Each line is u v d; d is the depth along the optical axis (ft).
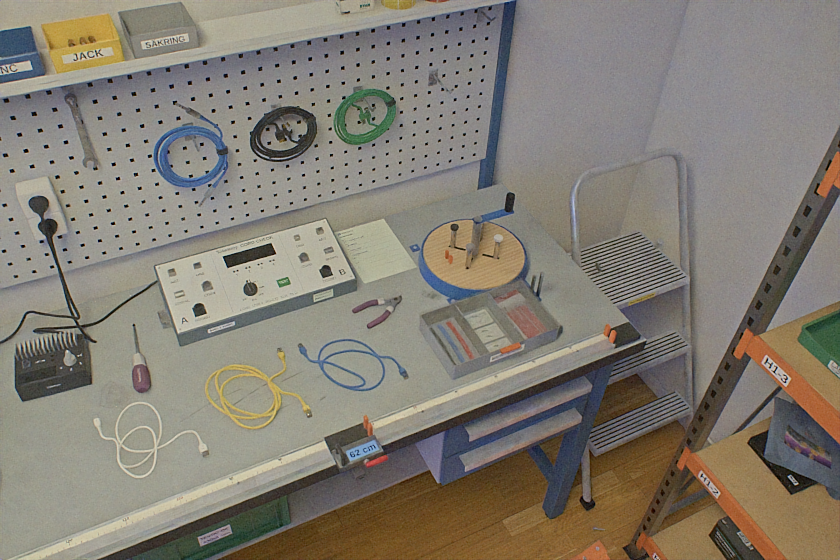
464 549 7.631
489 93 6.401
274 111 5.410
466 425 5.635
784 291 4.959
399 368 5.481
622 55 6.988
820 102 5.998
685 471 6.485
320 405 5.254
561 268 6.352
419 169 6.606
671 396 8.218
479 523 7.841
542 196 7.797
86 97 4.862
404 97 6.020
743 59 6.558
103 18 4.560
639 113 7.638
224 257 5.930
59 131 4.927
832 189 4.329
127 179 5.378
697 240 7.737
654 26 6.931
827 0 5.696
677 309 8.344
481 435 5.643
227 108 5.372
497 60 6.216
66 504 4.651
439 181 6.974
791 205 6.542
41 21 4.552
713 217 7.436
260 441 5.027
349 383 5.401
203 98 5.237
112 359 5.478
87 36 4.583
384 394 5.343
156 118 5.175
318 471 4.885
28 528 4.531
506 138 7.006
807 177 6.311
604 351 5.676
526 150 7.235
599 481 8.249
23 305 5.802
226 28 4.822
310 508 6.967
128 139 5.183
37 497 4.678
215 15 5.010
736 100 6.757
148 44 4.426
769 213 6.787
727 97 6.840
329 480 7.182
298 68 5.421
